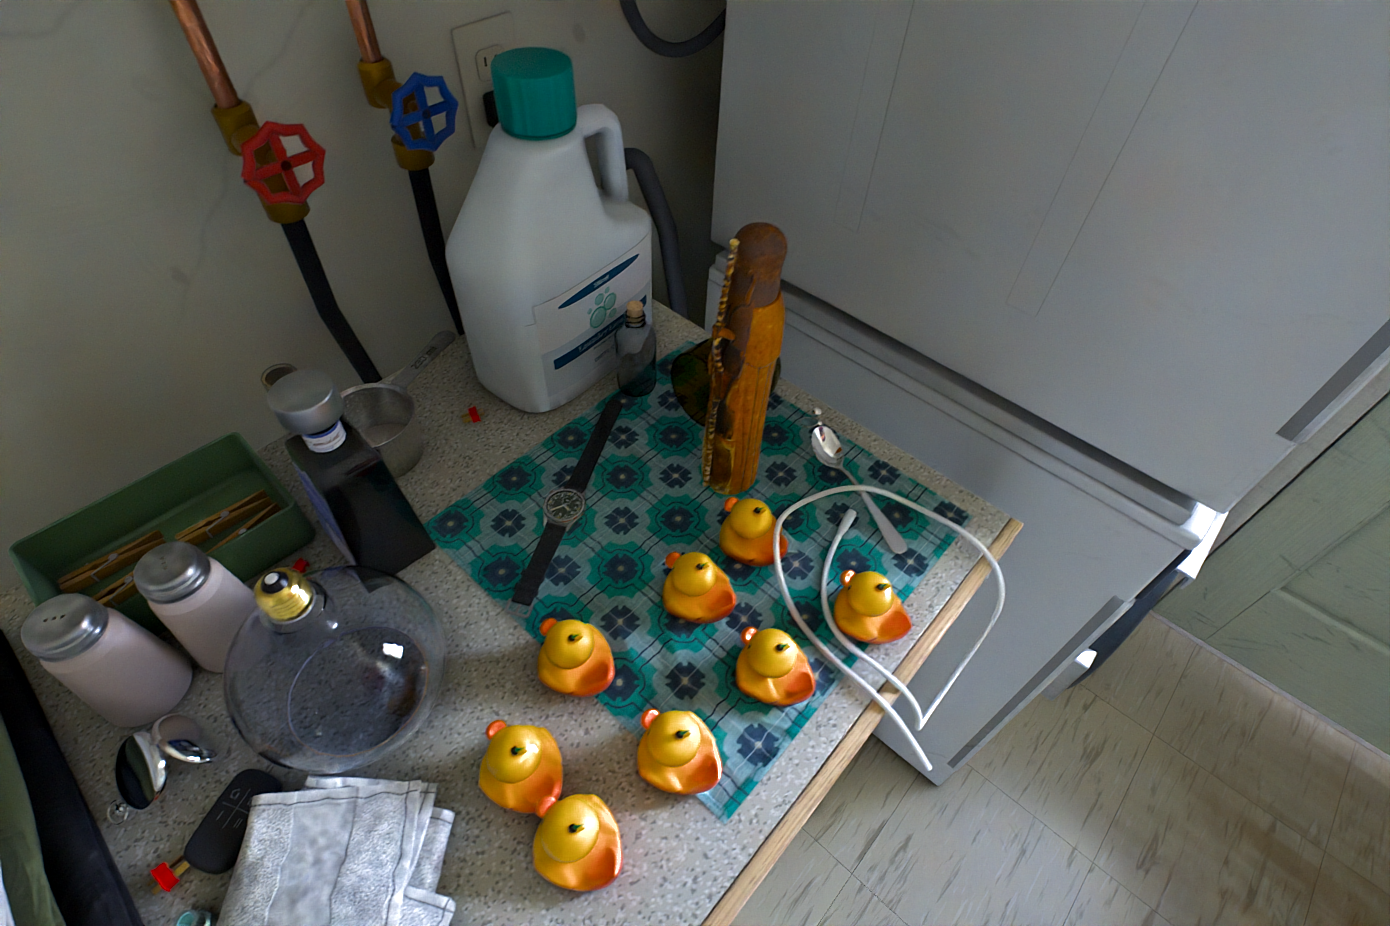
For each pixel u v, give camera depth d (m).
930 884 1.236
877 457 0.676
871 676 0.536
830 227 0.778
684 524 0.618
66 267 0.538
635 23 0.720
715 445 0.602
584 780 0.482
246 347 0.678
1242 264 0.538
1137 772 1.369
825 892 1.223
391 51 0.630
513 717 0.508
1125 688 1.477
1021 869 1.256
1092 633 0.850
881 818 1.302
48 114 0.485
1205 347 0.588
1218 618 1.481
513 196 0.560
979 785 1.344
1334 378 0.539
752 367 0.524
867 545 0.610
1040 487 0.782
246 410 0.713
